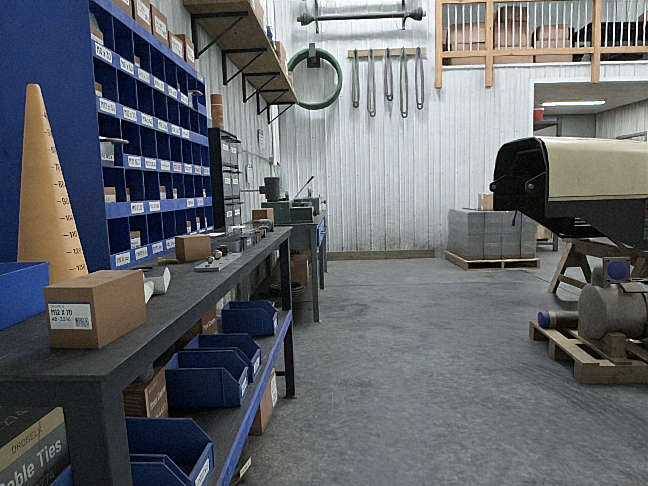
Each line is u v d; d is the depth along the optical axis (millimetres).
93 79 1018
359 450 1896
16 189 1060
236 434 1156
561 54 6398
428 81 6567
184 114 1681
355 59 6581
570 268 5722
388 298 4495
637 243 3463
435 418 2137
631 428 1971
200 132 1909
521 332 3329
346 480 1700
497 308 3998
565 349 2631
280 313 2295
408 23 6485
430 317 3796
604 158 3370
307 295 3990
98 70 1127
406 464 1787
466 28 6630
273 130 6089
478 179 6751
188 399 1307
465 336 3288
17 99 1031
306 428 2087
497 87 6560
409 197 6823
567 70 6489
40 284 730
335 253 6962
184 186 1718
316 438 2000
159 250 1370
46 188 868
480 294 4530
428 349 3052
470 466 1757
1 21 1008
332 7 6493
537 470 1712
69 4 997
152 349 621
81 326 552
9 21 1007
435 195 6804
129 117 1191
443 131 6675
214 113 2160
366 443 1947
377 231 6914
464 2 6328
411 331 3446
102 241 1069
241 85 4176
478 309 3988
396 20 6481
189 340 1663
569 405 2207
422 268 6072
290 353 2377
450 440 1945
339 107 6665
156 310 734
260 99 5150
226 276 1014
